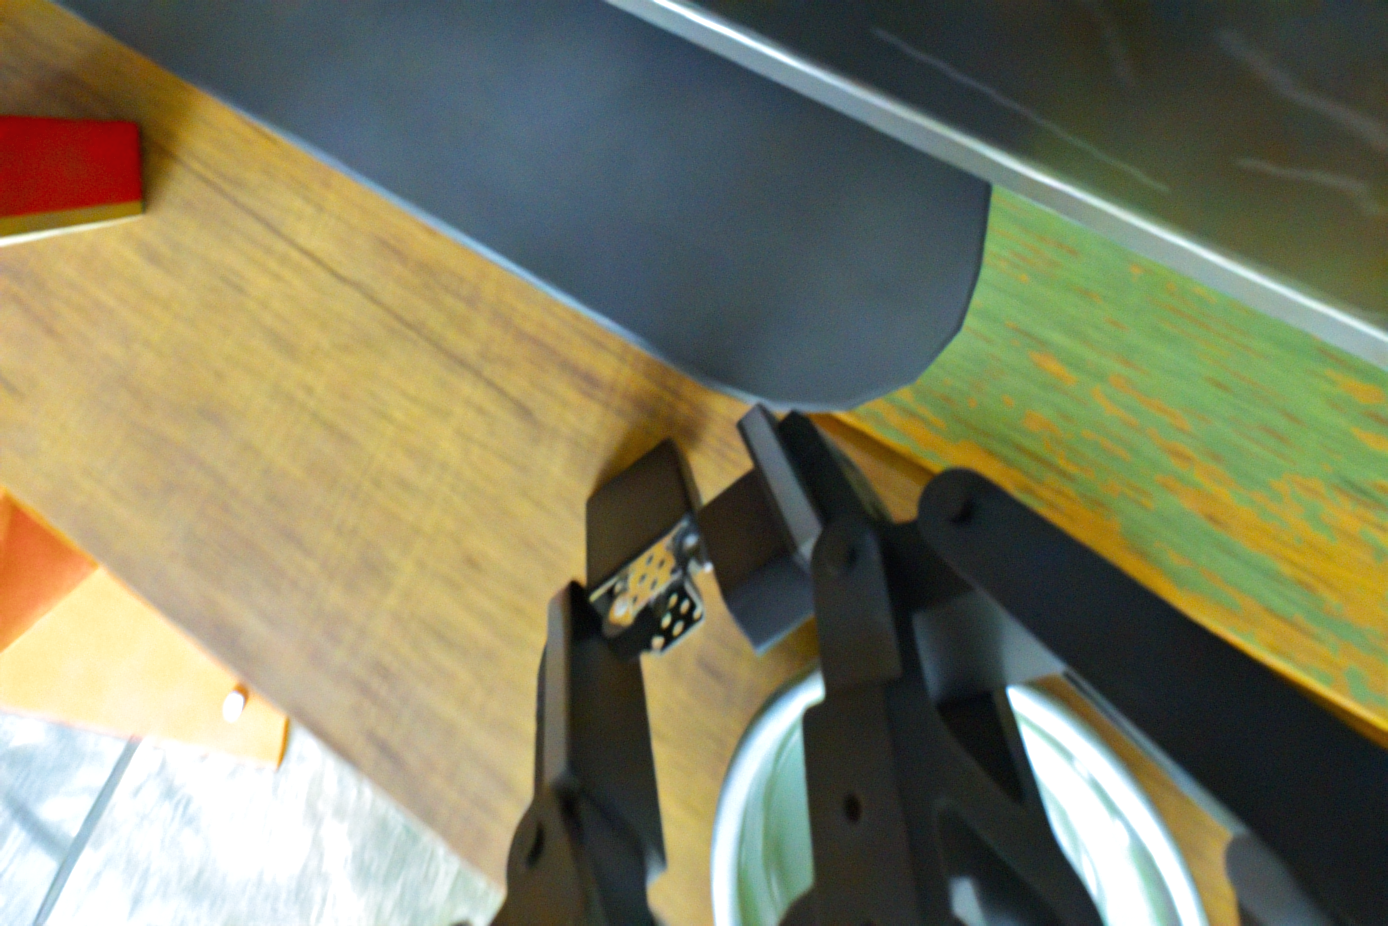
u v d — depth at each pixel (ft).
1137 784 0.438
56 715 2.128
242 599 0.594
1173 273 0.564
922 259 0.542
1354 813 0.164
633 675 0.437
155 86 0.715
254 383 0.634
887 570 0.300
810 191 0.564
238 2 0.668
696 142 0.584
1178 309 0.558
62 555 1.781
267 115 0.638
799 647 0.537
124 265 0.675
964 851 0.236
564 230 0.581
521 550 0.576
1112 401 0.549
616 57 0.609
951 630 0.287
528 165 0.597
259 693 0.576
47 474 0.639
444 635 0.569
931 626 0.290
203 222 0.675
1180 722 0.197
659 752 0.533
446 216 0.596
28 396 0.657
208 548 0.607
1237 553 0.517
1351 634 0.498
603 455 0.584
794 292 0.548
